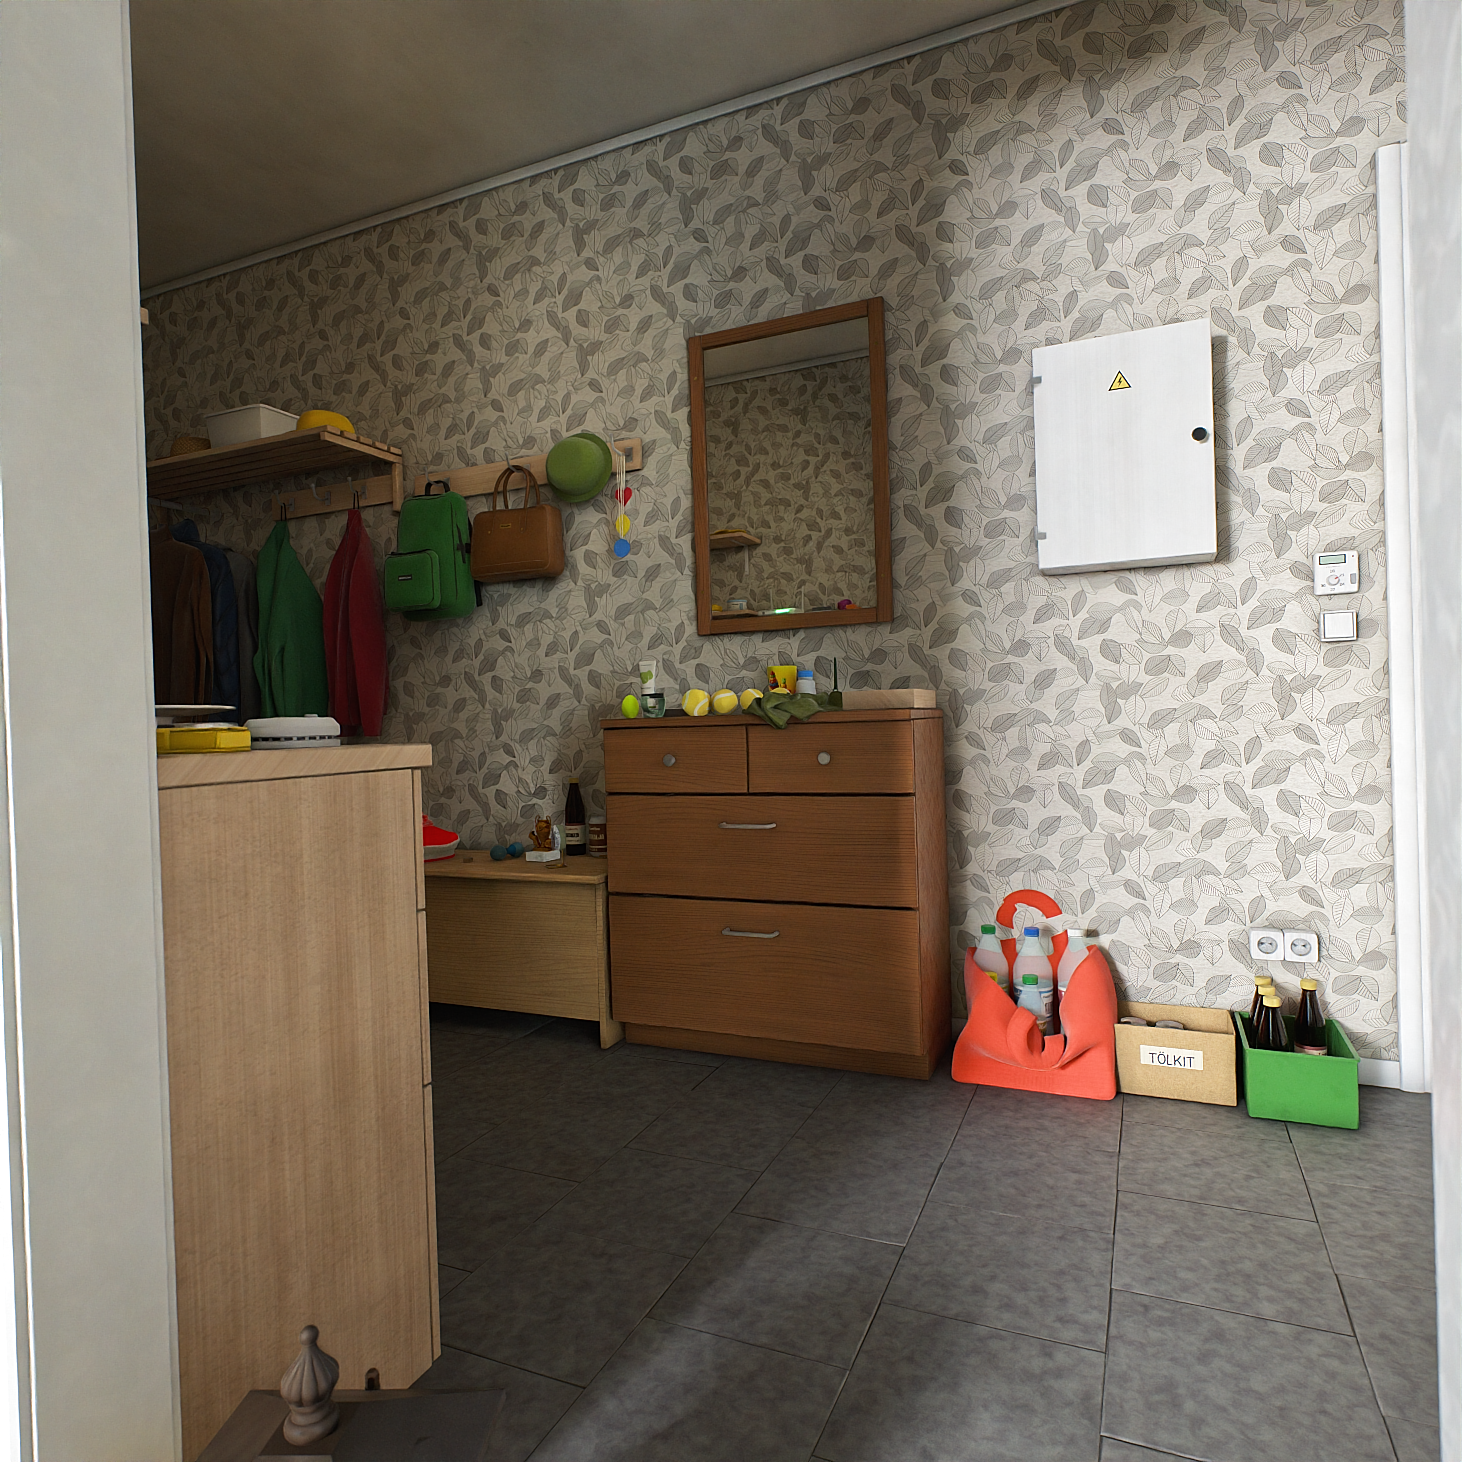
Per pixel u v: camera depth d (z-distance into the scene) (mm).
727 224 2614
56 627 697
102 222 735
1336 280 2039
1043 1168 1716
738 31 2337
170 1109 850
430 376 3046
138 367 763
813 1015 2188
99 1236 713
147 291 3570
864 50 2417
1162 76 2168
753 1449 1077
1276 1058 1878
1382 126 2000
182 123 2619
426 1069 1151
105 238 737
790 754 2198
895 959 2106
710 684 2664
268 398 3341
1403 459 1983
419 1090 1137
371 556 3092
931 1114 1963
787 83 2522
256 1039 933
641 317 2729
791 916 2205
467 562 2880
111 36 746
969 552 2366
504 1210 1629
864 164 2454
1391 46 1991
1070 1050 2003
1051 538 2164
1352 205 2025
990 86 2323
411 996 1129
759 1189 1673
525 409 2899
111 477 737
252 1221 924
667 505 2707
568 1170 1767
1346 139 2027
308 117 2611
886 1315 1311
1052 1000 2186
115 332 742
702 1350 1249
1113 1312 1301
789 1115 1982
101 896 721
